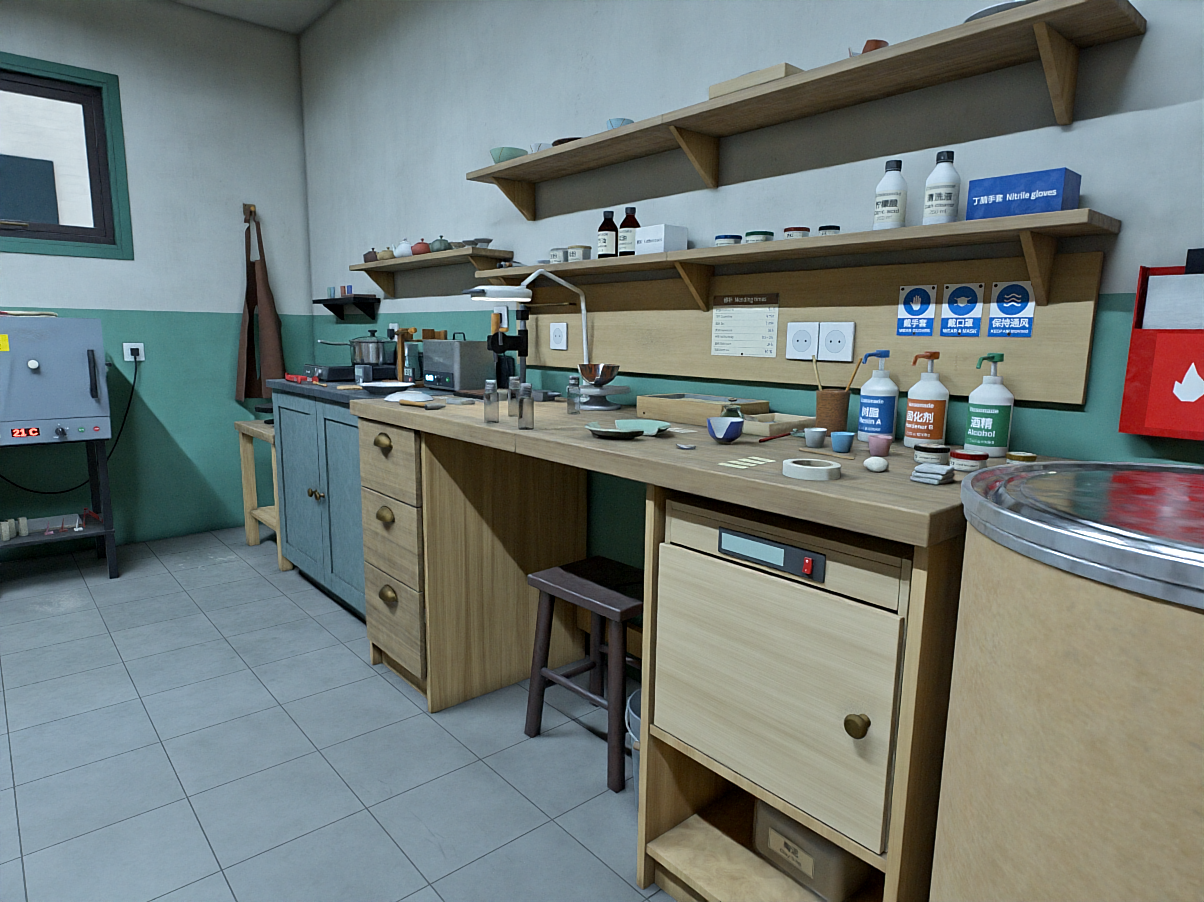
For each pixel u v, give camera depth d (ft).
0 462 10.687
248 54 12.092
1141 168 3.900
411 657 6.801
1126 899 2.019
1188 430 3.725
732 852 4.531
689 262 5.923
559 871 4.788
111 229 11.282
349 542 8.454
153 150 11.407
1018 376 4.396
